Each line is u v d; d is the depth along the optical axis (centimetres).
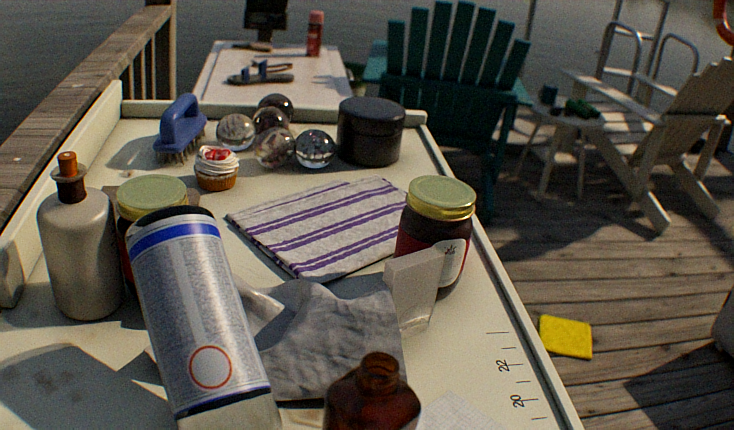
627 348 194.3
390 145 93.7
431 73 249.4
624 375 181.2
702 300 222.7
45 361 50.2
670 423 160.8
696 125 279.3
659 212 268.3
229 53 252.5
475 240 78.7
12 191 64.1
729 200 319.4
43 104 89.5
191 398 40.0
